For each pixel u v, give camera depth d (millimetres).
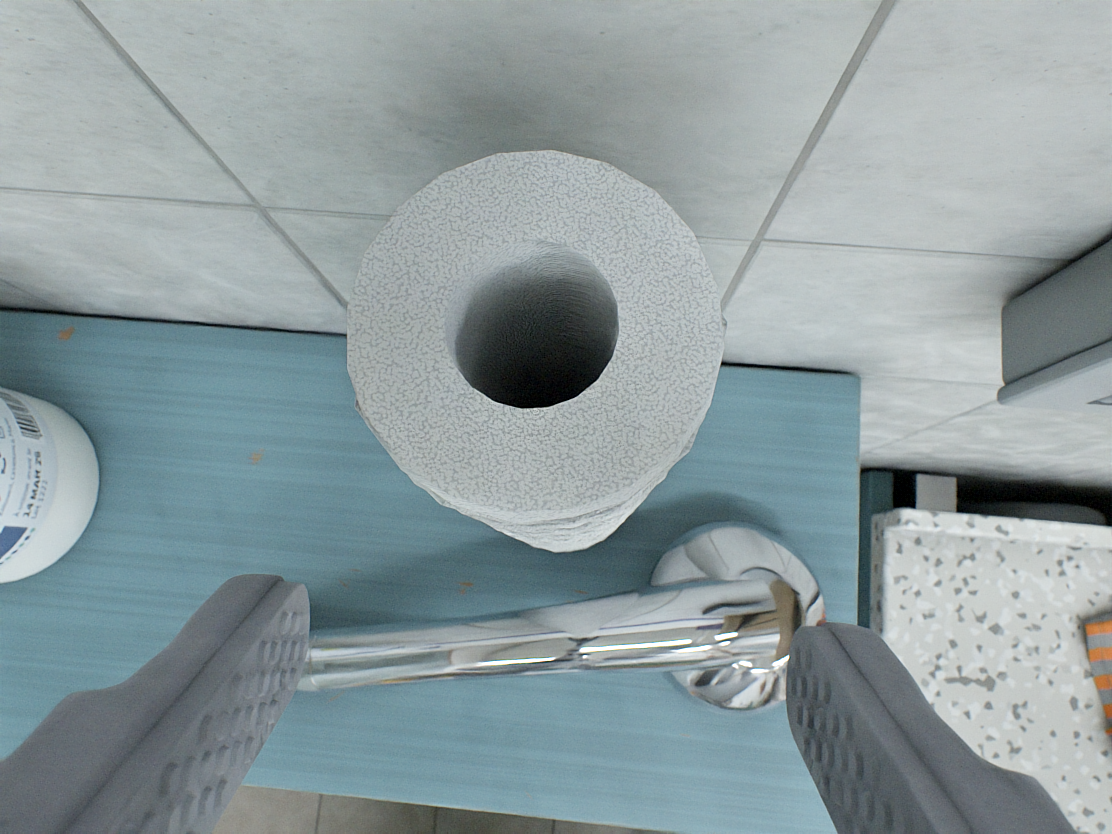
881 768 91
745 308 309
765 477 373
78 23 171
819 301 294
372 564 374
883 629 609
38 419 353
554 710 359
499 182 139
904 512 592
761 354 370
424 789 355
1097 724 588
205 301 365
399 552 374
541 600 368
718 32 154
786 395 380
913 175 202
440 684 363
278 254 296
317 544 377
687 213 232
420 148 209
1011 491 730
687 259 135
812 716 113
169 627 373
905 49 156
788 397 380
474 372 173
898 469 667
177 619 373
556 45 163
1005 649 600
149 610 375
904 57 158
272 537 378
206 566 377
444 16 157
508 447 131
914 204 216
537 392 251
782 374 382
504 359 198
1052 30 147
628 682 359
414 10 156
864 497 671
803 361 375
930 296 279
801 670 119
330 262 301
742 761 351
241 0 158
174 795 82
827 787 105
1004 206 213
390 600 371
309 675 338
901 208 219
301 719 363
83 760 77
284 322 387
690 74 168
